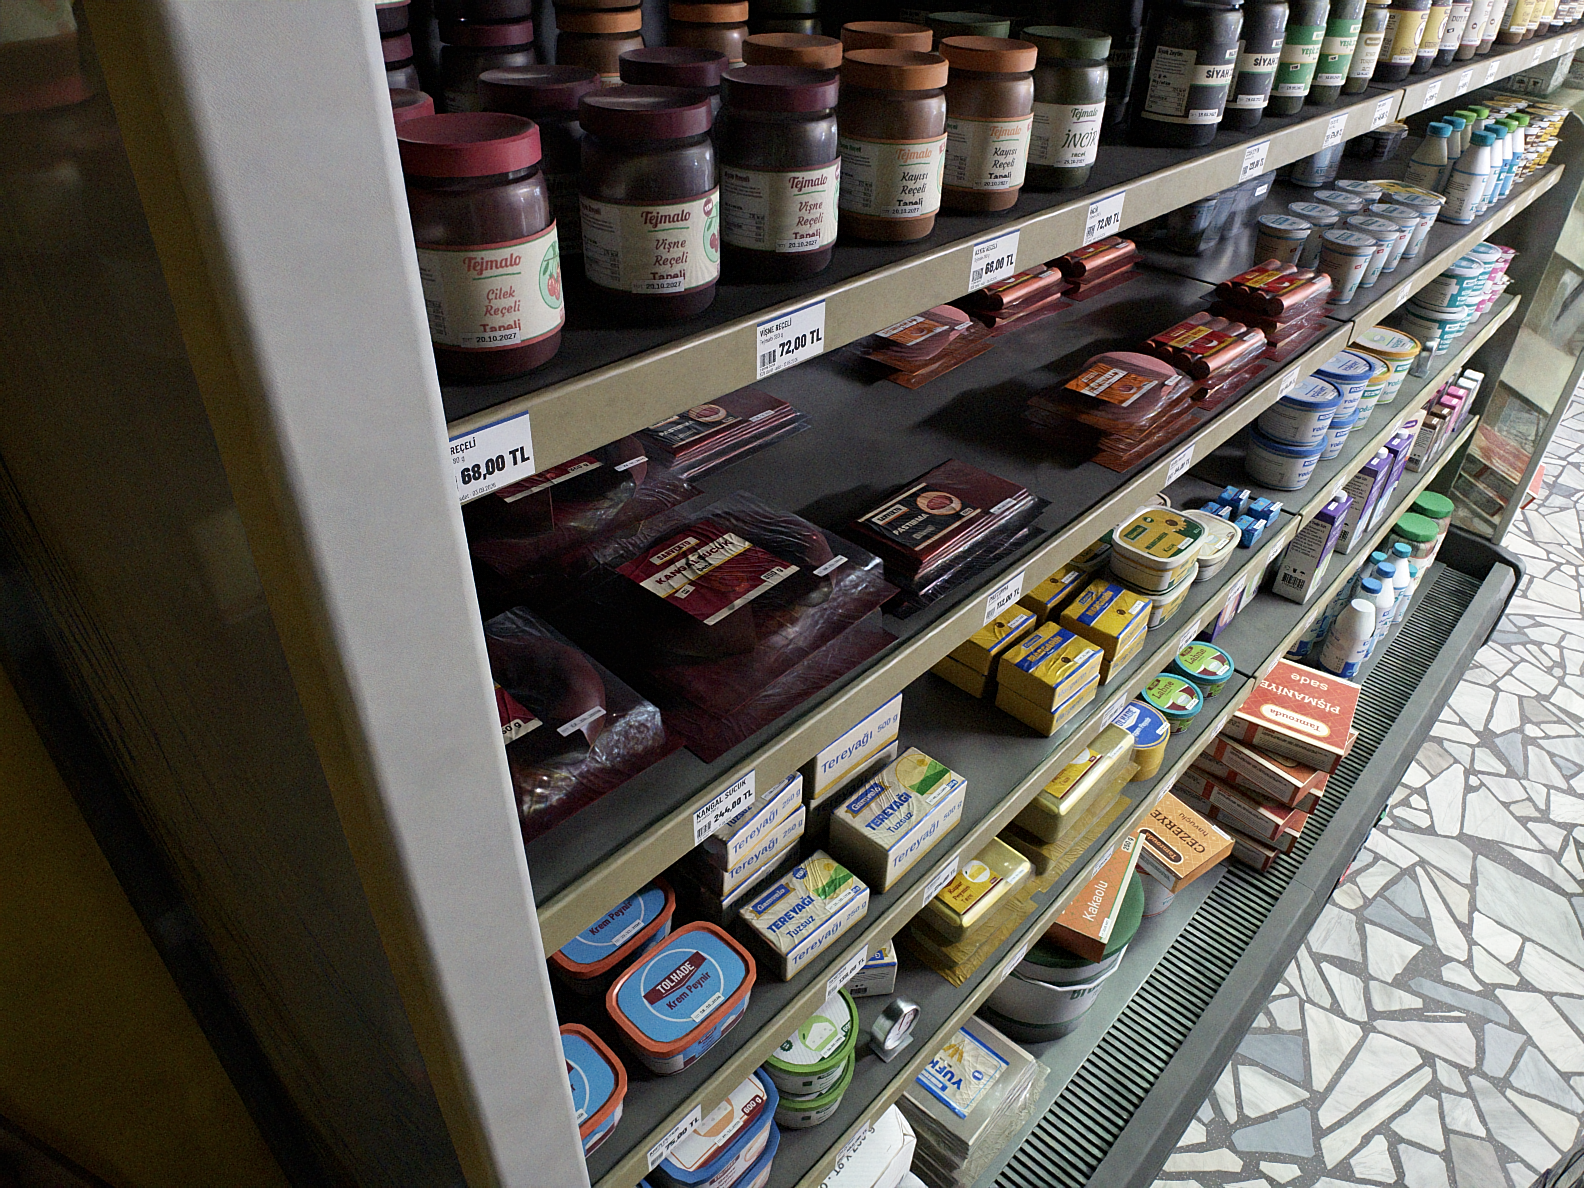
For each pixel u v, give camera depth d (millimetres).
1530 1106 1861
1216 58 884
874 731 1013
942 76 622
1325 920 2198
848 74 624
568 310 566
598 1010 871
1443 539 2774
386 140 132
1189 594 1384
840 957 915
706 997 830
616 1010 817
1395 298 1512
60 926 1001
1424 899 2247
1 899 944
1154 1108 1491
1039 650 1161
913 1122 1440
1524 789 2525
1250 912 1852
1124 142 942
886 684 784
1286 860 1951
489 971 221
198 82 113
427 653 172
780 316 566
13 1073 1026
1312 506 1579
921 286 653
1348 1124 1834
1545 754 2626
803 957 897
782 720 729
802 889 930
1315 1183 1749
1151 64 906
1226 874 1921
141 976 1095
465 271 451
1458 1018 2010
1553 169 2220
